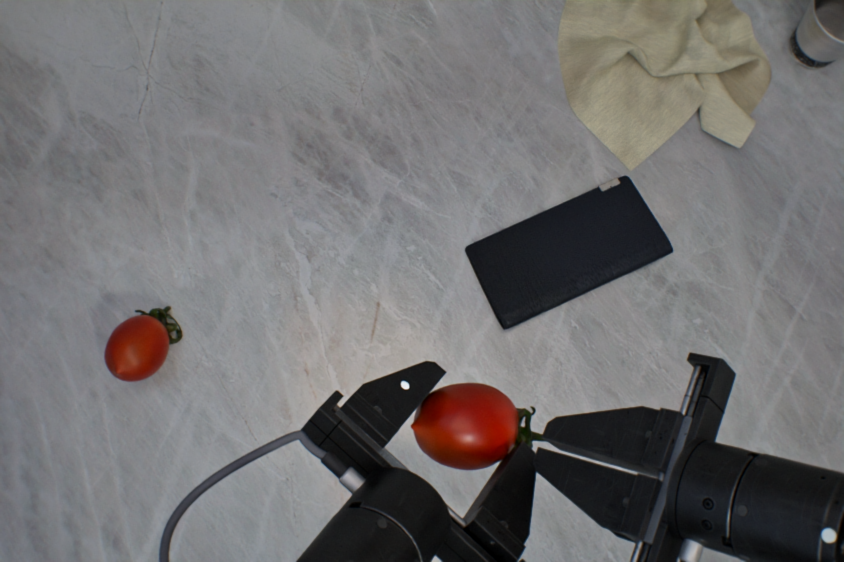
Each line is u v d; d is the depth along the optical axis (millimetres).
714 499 547
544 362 1039
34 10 1088
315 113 1082
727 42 1118
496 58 1107
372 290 1045
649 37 1113
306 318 1034
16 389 1003
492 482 636
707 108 1092
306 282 1042
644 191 1085
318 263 1047
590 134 1095
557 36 1117
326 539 538
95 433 998
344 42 1101
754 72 1106
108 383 1009
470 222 1066
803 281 1074
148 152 1062
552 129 1094
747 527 534
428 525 563
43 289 1025
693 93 1095
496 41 1112
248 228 1051
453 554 595
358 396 605
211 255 1043
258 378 1019
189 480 994
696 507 553
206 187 1057
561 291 1033
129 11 1094
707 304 1062
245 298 1035
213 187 1058
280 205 1058
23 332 1015
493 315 1046
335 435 596
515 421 670
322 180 1066
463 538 586
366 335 1034
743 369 1050
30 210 1041
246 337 1027
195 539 982
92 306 1024
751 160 1099
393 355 1032
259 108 1079
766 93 1117
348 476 584
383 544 537
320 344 1030
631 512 578
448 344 1037
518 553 592
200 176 1060
